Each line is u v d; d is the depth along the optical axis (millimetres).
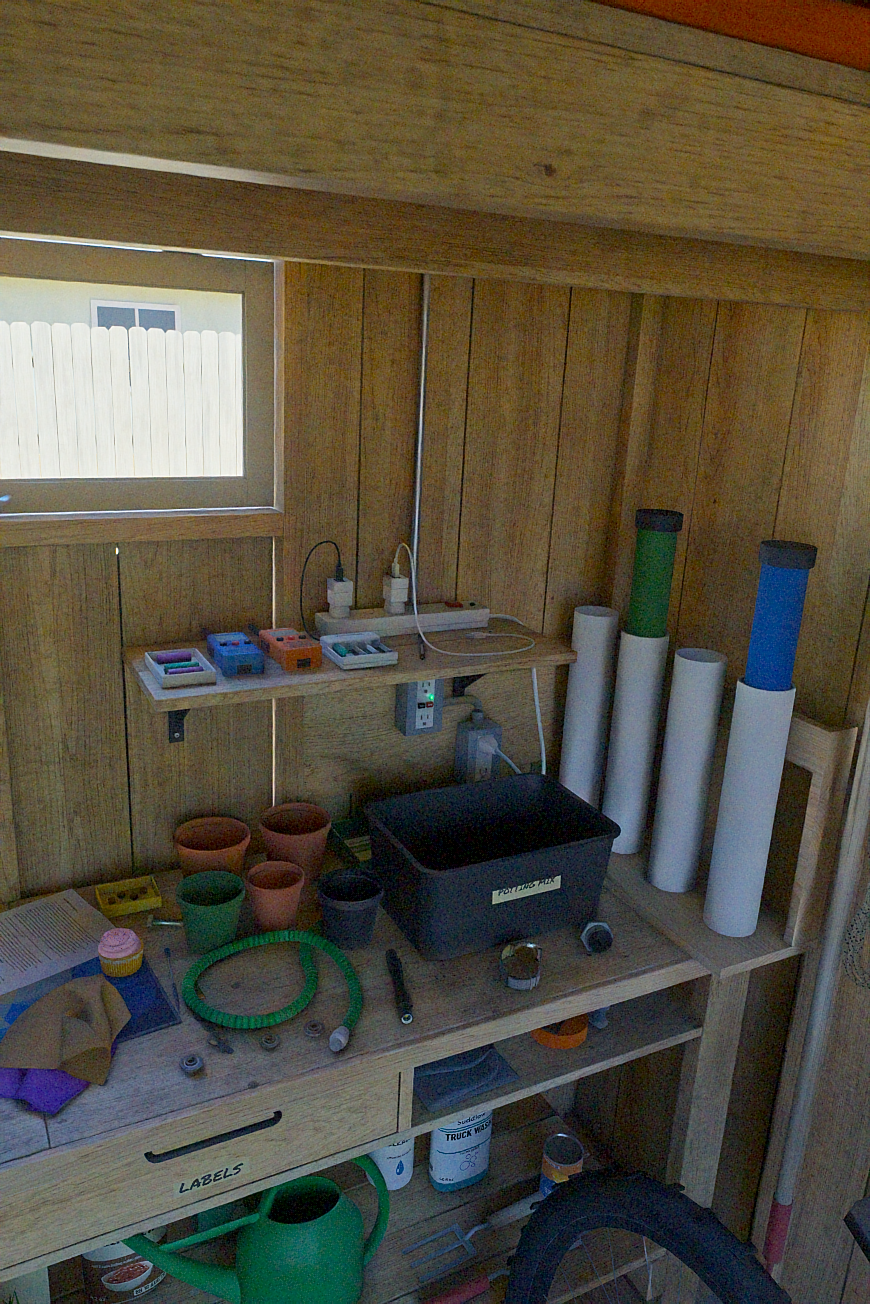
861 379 1438
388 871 1512
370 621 1608
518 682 1889
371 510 1688
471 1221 1801
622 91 562
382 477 1680
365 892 1508
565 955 1474
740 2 574
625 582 1944
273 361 1523
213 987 1360
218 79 465
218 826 1616
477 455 1752
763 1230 1723
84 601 1509
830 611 1527
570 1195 1433
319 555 1667
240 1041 1258
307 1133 1297
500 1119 2043
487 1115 1846
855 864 1370
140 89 451
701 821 1605
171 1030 1271
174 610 1579
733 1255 1182
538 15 527
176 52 454
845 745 1415
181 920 1491
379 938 1492
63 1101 1133
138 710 1598
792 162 631
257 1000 1338
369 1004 1342
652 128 578
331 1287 1570
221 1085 1182
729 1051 1679
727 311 1661
